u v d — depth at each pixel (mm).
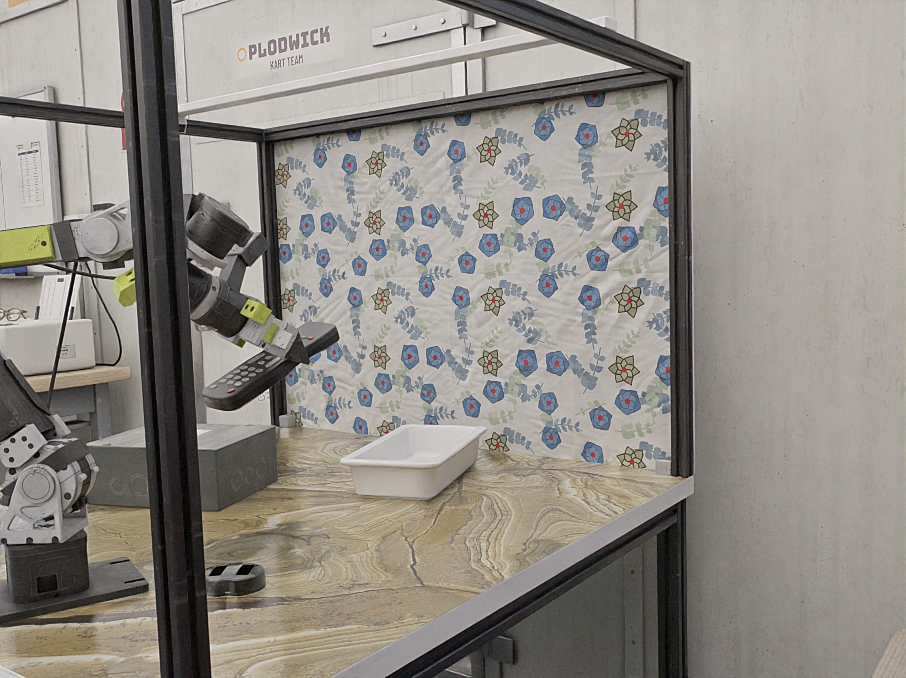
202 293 1050
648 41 1729
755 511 1692
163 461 703
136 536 1318
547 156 1688
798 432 1632
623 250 1613
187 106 1826
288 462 1775
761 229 1637
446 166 1831
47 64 2937
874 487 1564
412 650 951
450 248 1844
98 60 2771
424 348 1910
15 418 1033
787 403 1638
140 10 669
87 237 1009
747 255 1656
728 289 1683
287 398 2181
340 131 1983
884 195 1512
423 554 1196
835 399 1589
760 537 1691
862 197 1532
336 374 2074
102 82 2770
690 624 1791
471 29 1949
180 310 705
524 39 1343
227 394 1079
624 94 1584
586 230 1654
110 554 1239
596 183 1633
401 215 1914
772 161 1614
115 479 1485
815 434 1614
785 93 1590
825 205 1568
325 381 2097
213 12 2430
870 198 1525
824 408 1601
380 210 1948
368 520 1361
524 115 1710
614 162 1608
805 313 1605
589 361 1675
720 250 1685
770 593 1690
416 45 2042
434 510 1403
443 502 1447
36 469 1033
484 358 1819
